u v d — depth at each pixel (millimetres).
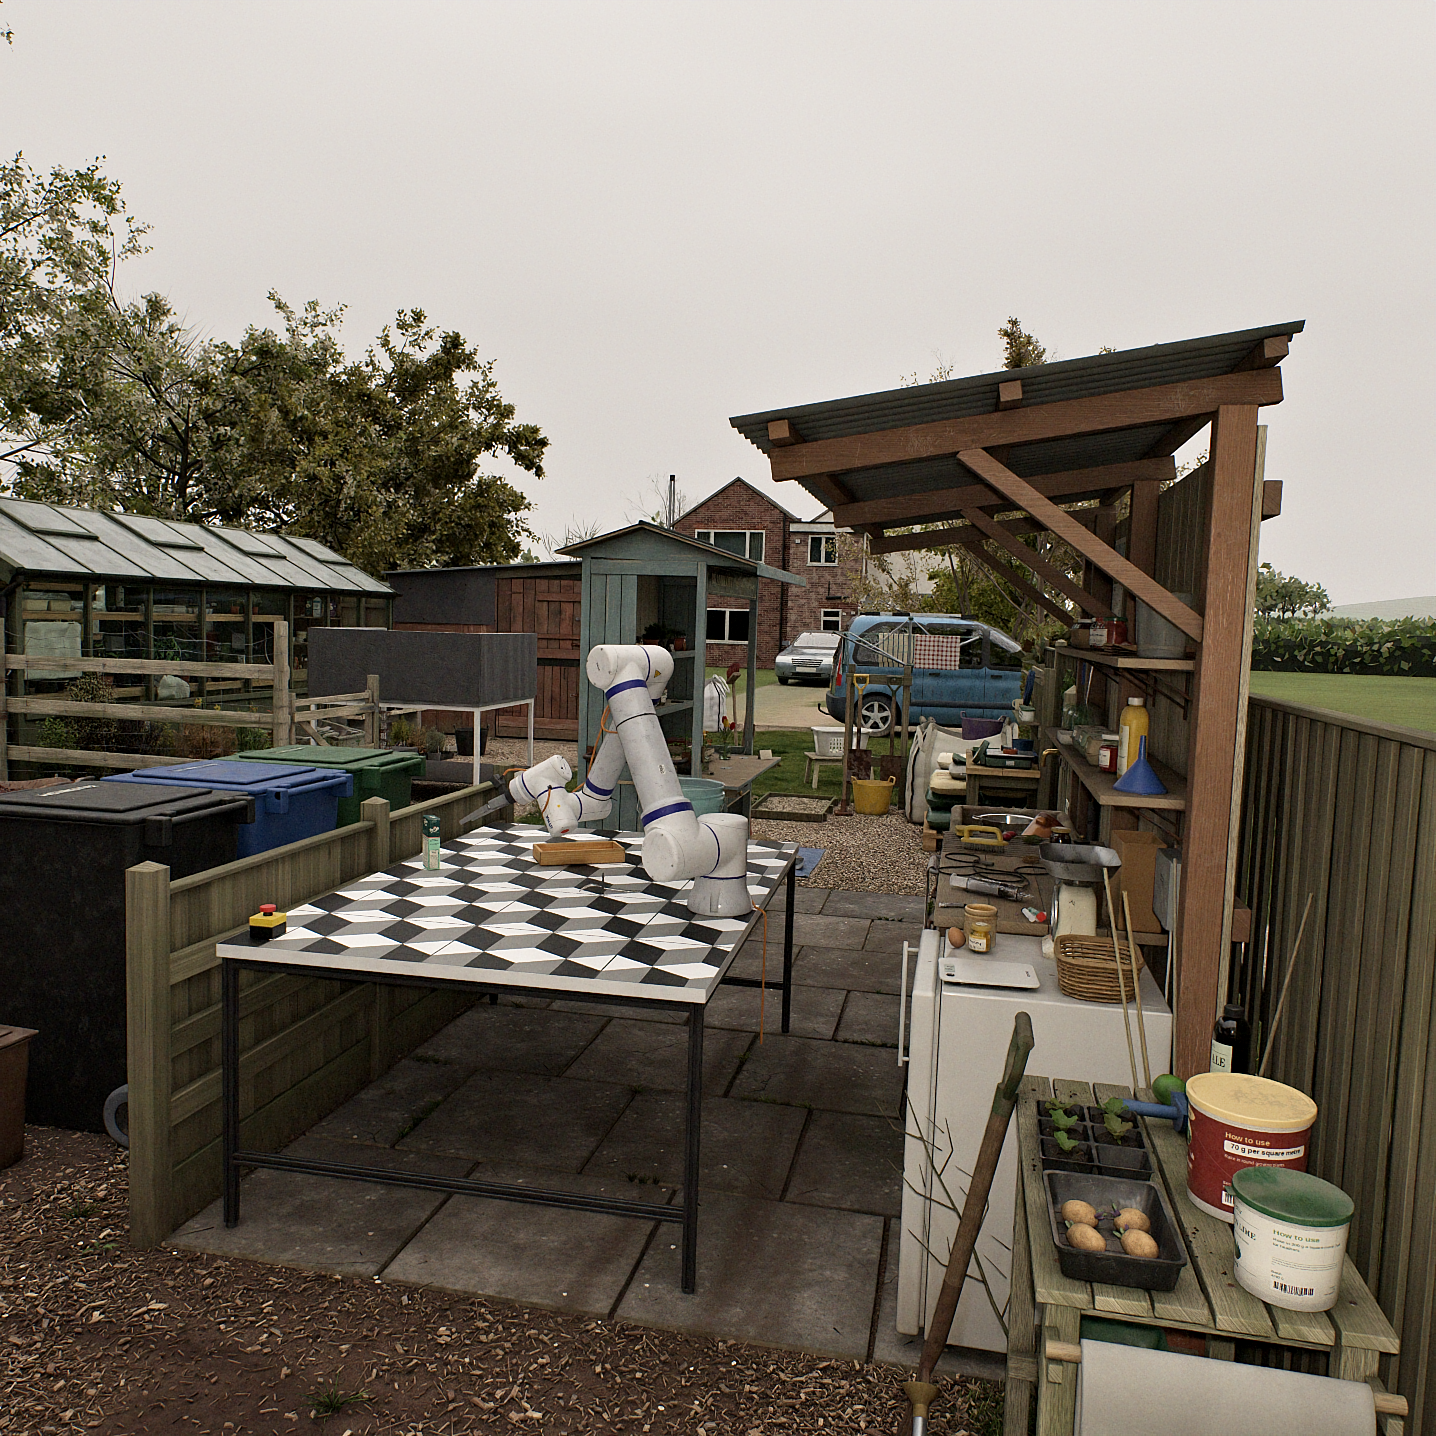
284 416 20560
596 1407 2400
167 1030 2952
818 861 7966
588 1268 2909
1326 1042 2028
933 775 8705
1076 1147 1851
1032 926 3034
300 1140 3559
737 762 6448
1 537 10830
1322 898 2088
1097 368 2344
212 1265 2884
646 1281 2861
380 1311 2718
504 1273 2878
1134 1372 1434
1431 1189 1567
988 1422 2405
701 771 5528
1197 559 2847
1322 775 2149
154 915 2882
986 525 3612
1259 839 2555
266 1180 3306
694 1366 2553
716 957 2993
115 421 19864
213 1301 2719
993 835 4312
